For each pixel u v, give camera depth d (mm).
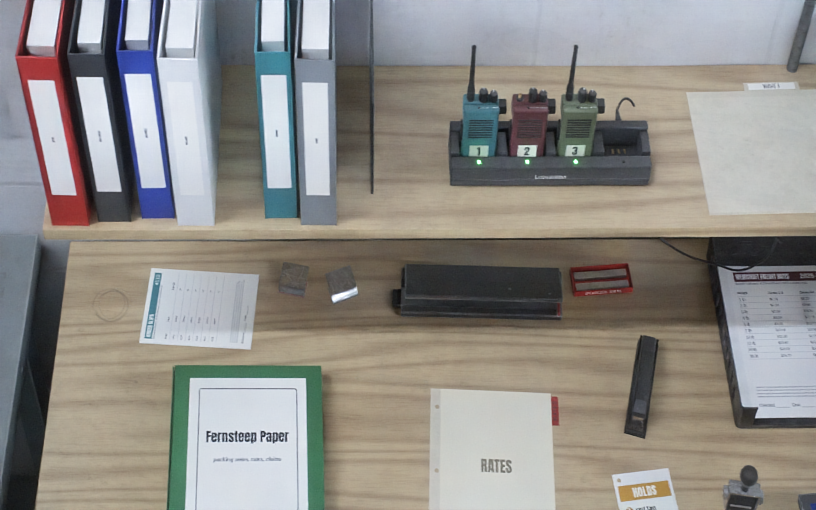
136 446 2427
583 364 2552
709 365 2561
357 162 2288
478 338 2573
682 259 2688
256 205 2232
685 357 2569
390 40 2372
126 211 2188
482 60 2409
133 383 2494
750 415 2460
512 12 2341
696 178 2297
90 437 2433
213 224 2205
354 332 2569
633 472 2436
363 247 2673
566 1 2331
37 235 2658
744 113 2375
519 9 2338
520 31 2369
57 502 2366
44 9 2029
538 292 2550
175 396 2417
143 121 2070
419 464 2429
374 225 2220
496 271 2589
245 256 2651
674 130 2351
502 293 2545
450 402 2497
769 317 2616
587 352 2566
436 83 2387
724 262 2682
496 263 2666
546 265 2668
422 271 2580
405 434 2460
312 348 2547
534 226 2232
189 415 2400
